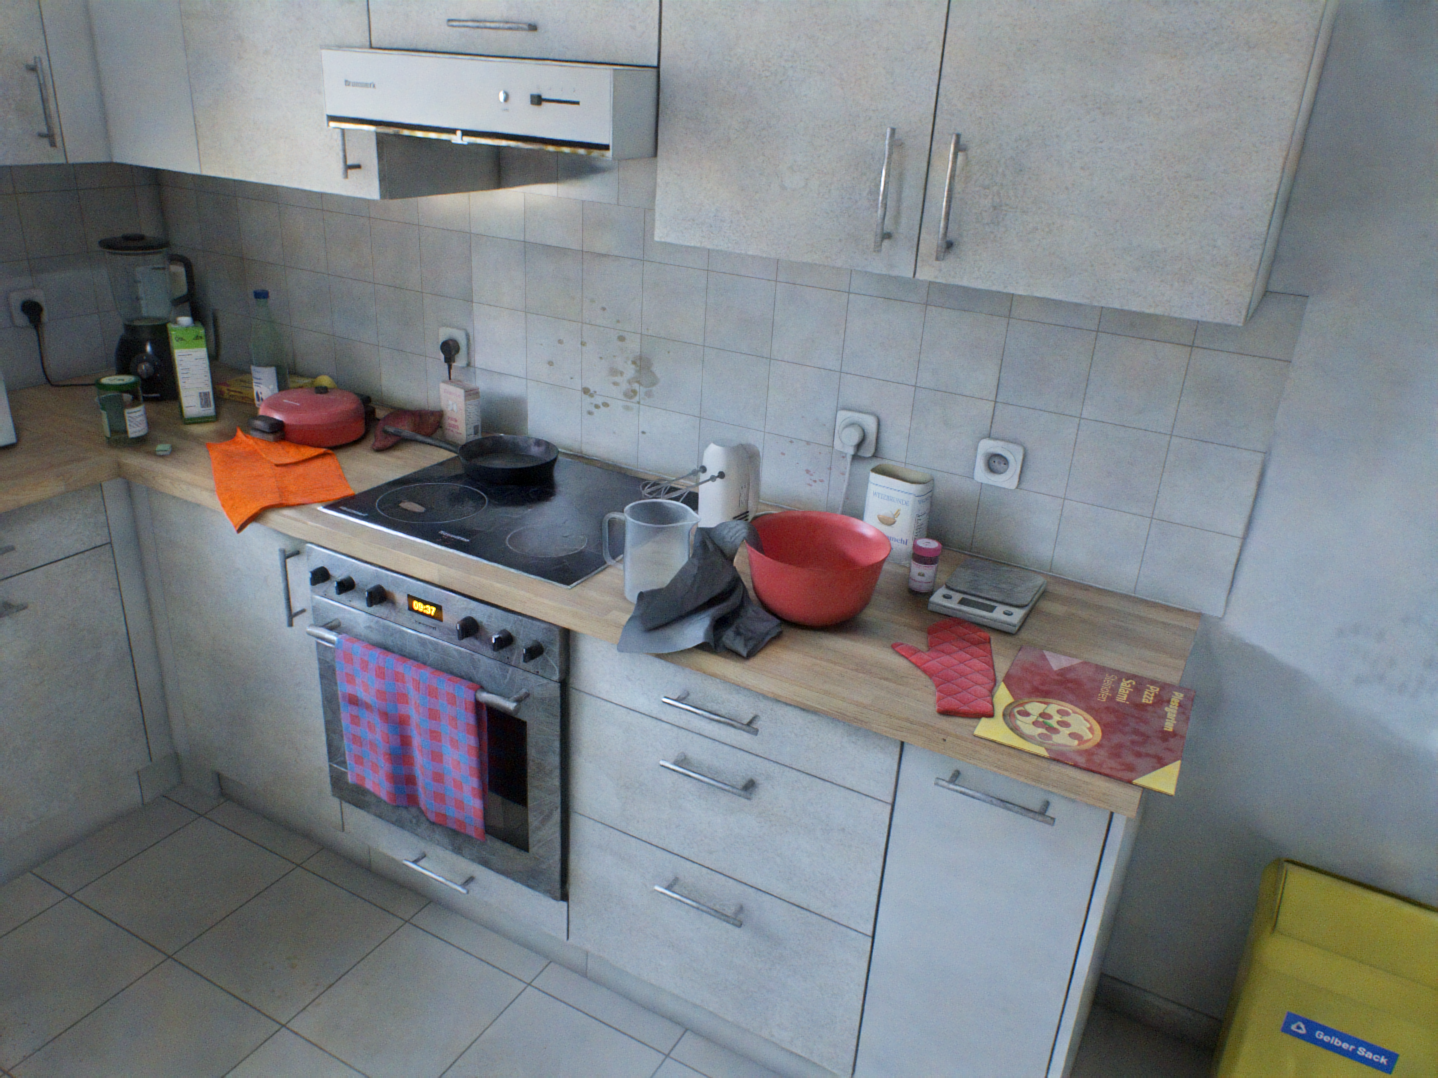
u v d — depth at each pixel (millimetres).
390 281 2558
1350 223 1611
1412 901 1850
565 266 2304
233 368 2928
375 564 2016
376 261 2558
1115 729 1528
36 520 2187
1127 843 1720
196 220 2813
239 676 2380
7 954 2215
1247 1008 1815
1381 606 1761
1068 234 1473
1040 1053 1662
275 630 2259
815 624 1740
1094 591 1953
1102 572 1958
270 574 2205
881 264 1613
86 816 2529
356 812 2334
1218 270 1400
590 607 1783
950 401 1991
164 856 2504
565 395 2417
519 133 1702
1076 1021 1662
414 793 2085
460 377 2550
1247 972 1813
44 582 2233
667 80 1682
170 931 2297
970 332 1931
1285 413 1736
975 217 1525
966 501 2040
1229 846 2021
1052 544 1986
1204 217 1388
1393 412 1664
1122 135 1402
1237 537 1826
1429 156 1539
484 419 2557
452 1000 2174
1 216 2528
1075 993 1595
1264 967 1770
